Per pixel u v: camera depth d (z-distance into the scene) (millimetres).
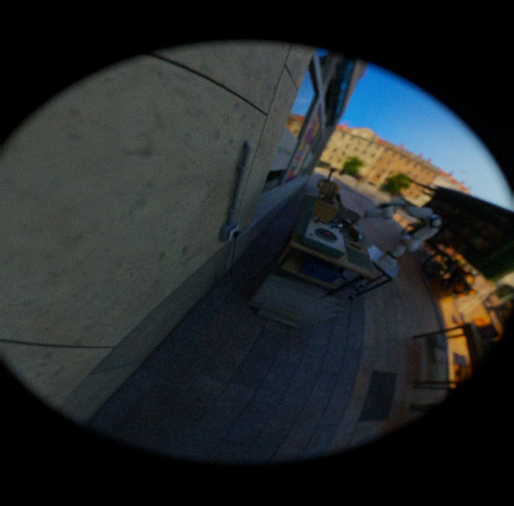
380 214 999
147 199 260
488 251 896
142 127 139
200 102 164
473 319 885
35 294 121
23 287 101
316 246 828
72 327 200
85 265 204
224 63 95
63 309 176
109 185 172
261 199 1695
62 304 173
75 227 159
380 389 624
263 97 256
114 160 149
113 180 172
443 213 2223
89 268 214
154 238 351
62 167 94
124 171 177
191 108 165
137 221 272
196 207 433
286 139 1240
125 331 410
